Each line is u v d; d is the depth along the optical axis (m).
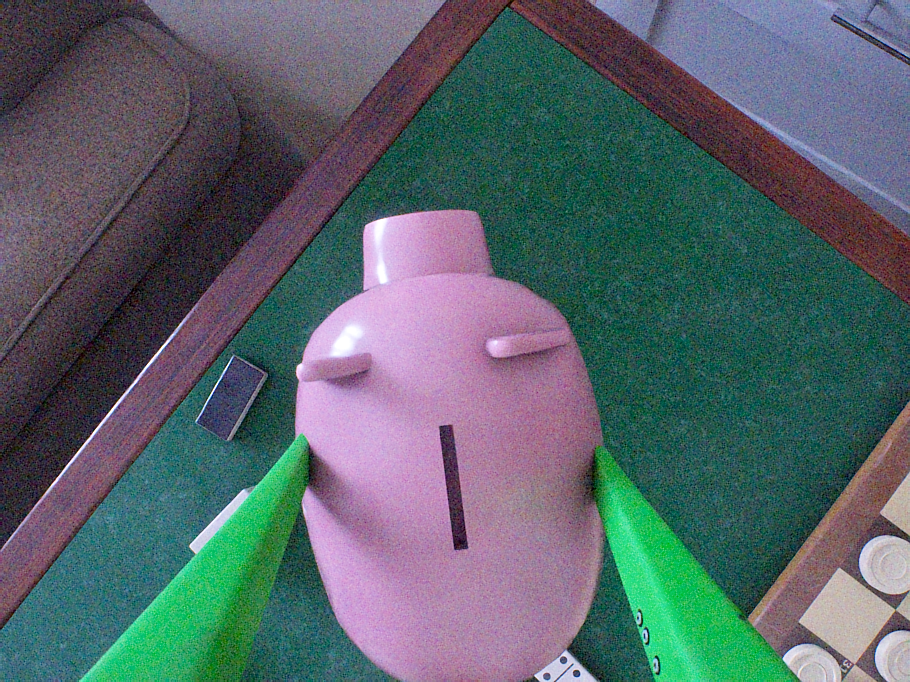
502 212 0.418
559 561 0.181
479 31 0.427
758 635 0.123
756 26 0.838
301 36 1.181
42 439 0.672
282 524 0.157
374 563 0.178
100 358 0.662
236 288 0.429
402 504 0.172
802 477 0.392
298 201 0.429
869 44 0.743
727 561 0.392
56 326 0.551
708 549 0.394
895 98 0.793
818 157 1.001
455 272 0.196
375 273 0.202
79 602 0.424
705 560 0.393
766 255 0.403
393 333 0.176
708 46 0.932
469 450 0.171
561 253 0.413
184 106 0.536
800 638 0.374
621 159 0.414
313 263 0.426
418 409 0.171
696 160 0.410
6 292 0.524
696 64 0.987
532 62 0.423
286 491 0.163
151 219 0.557
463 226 0.201
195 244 0.669
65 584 0.425
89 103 0.523
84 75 0.527
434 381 0.172
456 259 0.198
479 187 0.420
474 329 0.176
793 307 0.399
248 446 0.421
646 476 0.400
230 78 1.187
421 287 0.182
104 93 0.524
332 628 0.409
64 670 0.421
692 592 0.134
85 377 0.663
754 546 0.392
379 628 0.183
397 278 0.197
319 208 0.428
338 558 0.186
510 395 0.175
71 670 0.421
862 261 0.397
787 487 0.392
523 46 0.424
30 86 0.528
